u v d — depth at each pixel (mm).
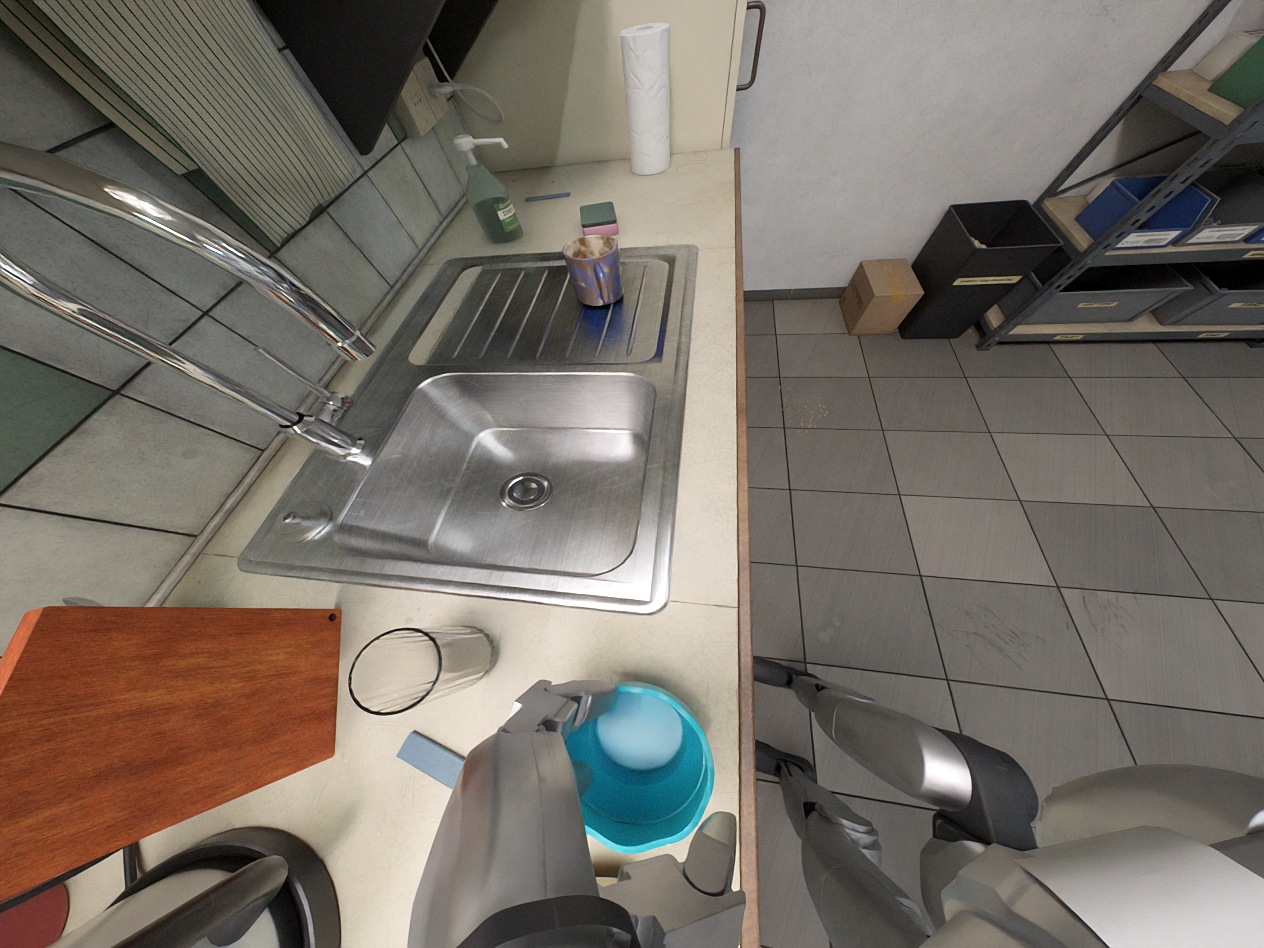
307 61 505
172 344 409
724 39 700
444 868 116
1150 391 1344
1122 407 1324
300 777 310
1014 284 1316
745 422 445
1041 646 988
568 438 659
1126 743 873
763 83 1119
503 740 146
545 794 124
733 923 120
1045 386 1408
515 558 552
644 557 370
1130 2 915
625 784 260
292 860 270
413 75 664
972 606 1056
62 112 326
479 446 675
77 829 182
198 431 435
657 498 403
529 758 139
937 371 1507
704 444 436
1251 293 1214
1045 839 124
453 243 778
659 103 721
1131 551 1081
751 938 234
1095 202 1163
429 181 766
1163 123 1114
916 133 1194
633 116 744
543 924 90
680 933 110
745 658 315
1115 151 1186
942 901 105
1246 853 87
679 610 342
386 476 502
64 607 207
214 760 241
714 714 298
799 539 1217
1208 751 848
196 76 356
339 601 388
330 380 583
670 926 110
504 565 548
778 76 1101
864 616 1076
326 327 249
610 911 98
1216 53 937
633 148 799
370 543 471
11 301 309
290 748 285
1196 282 1286
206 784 233
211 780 235
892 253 1576
